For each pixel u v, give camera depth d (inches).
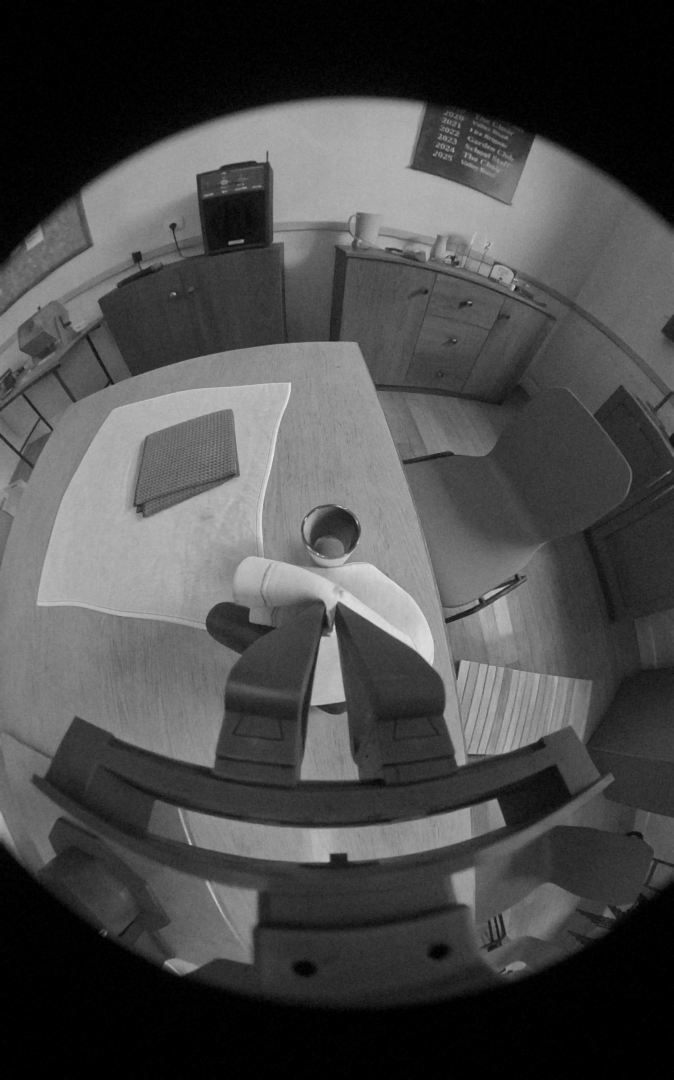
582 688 35.20
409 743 2.07
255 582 5.07
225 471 10.77
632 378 32.20
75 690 6.60
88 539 9.17
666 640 32.74
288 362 15.31
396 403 56.23
